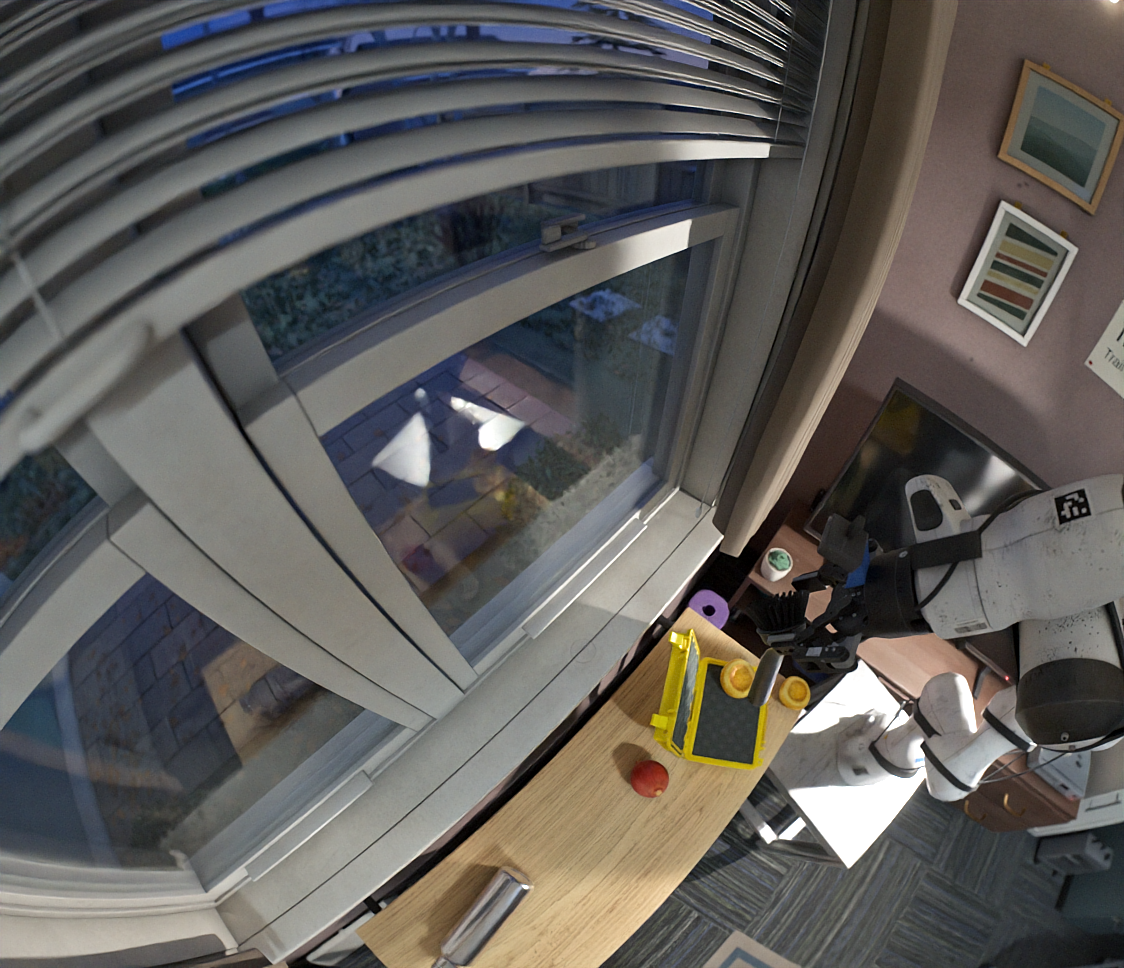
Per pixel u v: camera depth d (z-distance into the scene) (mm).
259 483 208
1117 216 295
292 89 82
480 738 613
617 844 625
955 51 347
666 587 790
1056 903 573
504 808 665
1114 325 415
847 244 334
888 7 159
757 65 238
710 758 671
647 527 873
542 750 1190
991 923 666
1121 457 510
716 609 1064
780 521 1563
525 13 112
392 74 99
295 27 65
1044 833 777
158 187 70
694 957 867
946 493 262
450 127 142
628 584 793
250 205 99
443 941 456
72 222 55
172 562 182
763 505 653
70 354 68
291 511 237
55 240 52
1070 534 151
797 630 392
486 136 148
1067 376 566
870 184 281
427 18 92
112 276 74
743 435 741
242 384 200
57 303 63
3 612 100
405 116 114
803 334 461
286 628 285
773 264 504
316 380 214
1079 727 136
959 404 835
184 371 143
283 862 436
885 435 851
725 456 791
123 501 157
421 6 89
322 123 99
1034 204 439
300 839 432
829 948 813
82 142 52
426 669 495
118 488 157
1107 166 251
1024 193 443
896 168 256
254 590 238
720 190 457
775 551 1154
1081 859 550
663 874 586
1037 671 184
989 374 732
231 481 192
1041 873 718
